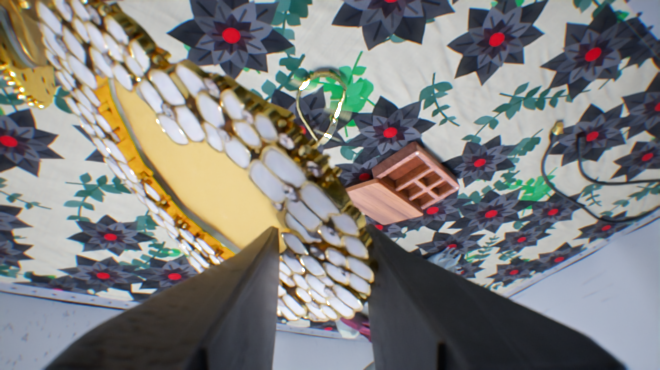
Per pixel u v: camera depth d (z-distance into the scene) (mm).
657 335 661
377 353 108
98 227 528
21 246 536
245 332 82
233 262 95
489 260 738
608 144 542
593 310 746
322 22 364
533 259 758
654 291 680
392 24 374
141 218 526
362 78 413
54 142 421
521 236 690
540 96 463
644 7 397
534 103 470
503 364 54
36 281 599
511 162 542
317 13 357
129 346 60
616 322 714
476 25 386
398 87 428
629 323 699
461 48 403
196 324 66
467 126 483
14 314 605
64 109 394
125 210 511
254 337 90
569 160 556
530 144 521
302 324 834
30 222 504
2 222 498
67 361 56
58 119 401
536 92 458
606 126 515
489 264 749
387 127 467
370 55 395
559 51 421
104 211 507
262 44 372
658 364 652
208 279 85
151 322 67
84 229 528
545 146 528
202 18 347
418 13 370
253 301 90
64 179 460
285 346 833
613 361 55
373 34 379
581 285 774
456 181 537
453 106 457
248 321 85
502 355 56
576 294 775
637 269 707
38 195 473
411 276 85
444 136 490
